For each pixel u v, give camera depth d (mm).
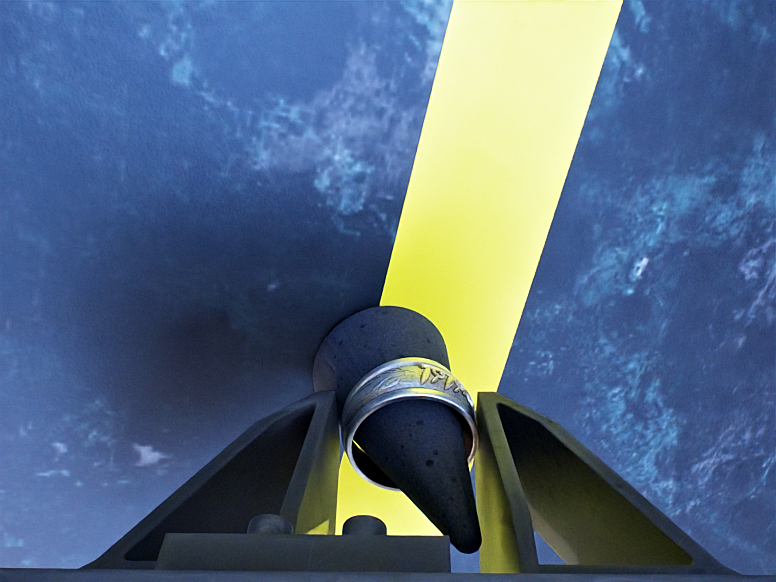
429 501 94
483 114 118
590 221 132
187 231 112
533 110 120
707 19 122
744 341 156
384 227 121
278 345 125
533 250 131
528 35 114
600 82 121
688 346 152
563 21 115
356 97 111
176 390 123
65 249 108
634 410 156
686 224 139
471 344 136
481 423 109
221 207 112
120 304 114
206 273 116
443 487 94
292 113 109
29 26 95
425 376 107
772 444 174
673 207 136
